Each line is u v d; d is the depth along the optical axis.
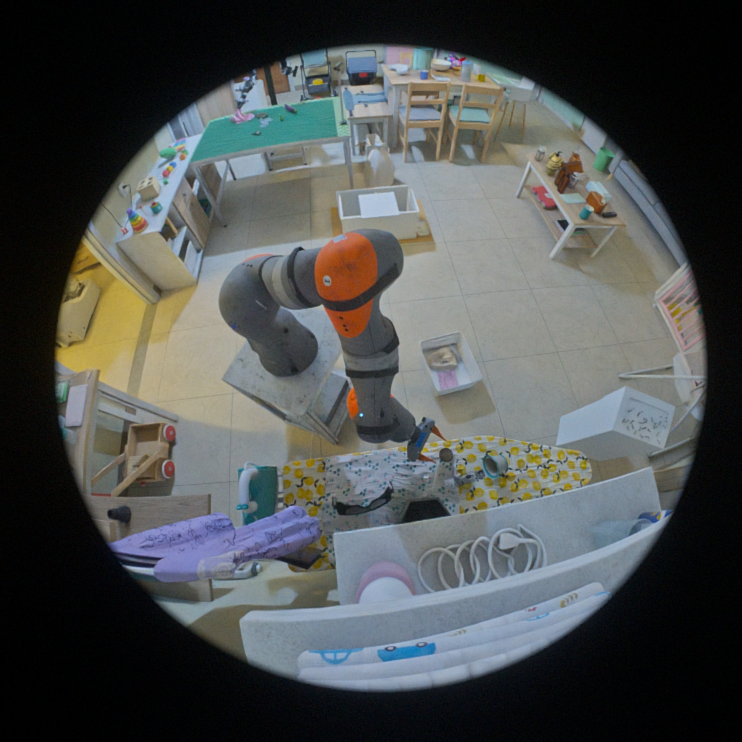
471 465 0.892
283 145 2.014
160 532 0.427
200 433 1.823
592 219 2.027
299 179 2.895
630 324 2.162
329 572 0.916
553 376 1.980
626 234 2.613
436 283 2.308
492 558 0.455
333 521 0.828
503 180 2.895
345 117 2.167
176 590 0.656
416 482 0.873
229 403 1.908
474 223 2.598
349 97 2.859
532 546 0.461
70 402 1.115
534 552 0.457
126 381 1.971
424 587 0.435
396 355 0.654
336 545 0.466
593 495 0.491
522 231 2.567
